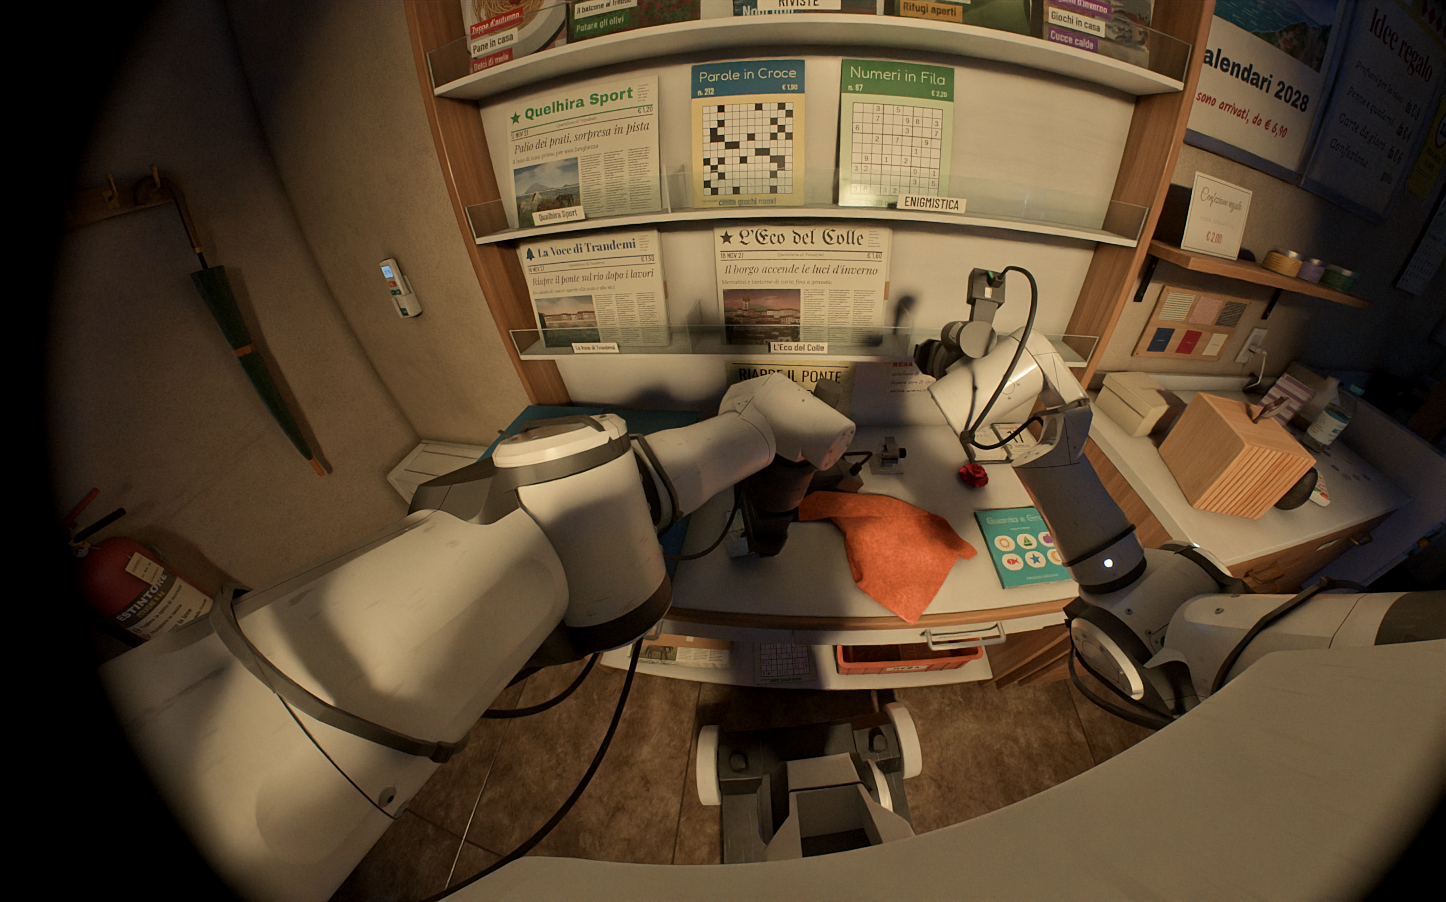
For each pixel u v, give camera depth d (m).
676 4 0.363
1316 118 0.352
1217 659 0.125
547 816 0.573
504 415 0.933
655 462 0.224
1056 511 0.261
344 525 0.716
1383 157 0.339
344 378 0.751
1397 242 0.435
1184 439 0.512
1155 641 0.174
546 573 0.134
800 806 0.317
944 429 0.847
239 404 0.452
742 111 0.480
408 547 0.091
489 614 0.100
